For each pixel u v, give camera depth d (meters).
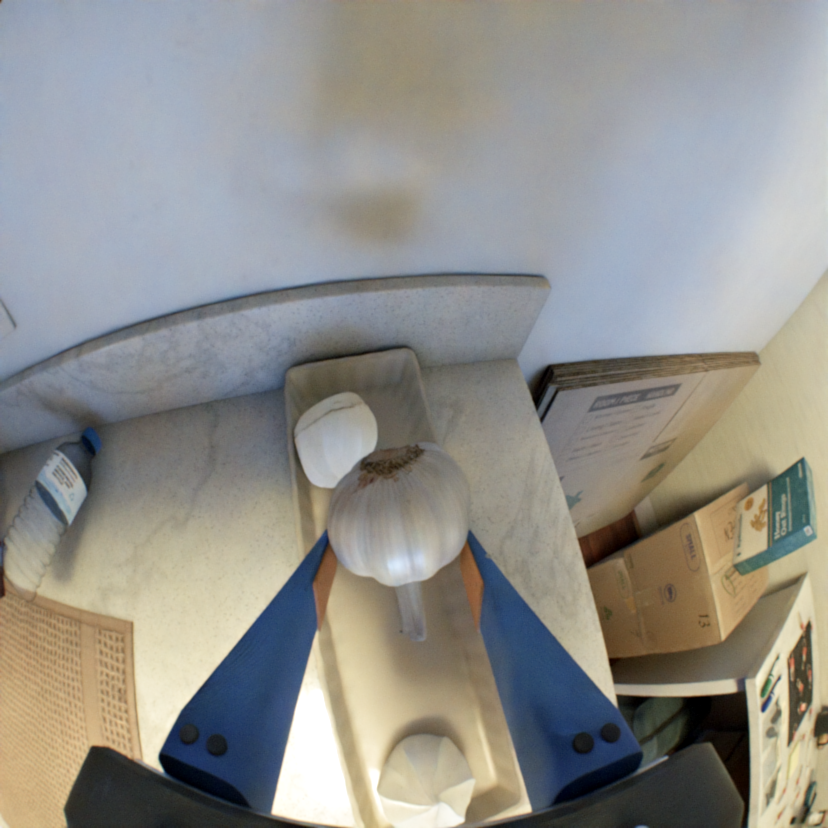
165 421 0.293
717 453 0.934
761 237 0.305
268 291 0.256
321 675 0.200
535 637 0.079
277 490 0.289
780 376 0.642
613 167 0.226
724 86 0.140
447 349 0.354
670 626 0.728
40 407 0.204
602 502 0.992
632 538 1.337
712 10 0.084
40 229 0.111
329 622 0.244
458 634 0.258
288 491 0.291
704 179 0.232
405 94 0.164
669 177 0.233
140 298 0.207
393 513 0.112
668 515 1.191
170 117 0.122
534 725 0.057
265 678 0.062
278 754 0.056
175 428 0.292
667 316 0.434
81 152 0.099
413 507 0.112
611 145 0.208
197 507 0.267
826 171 0.164
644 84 0.160
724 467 0.903
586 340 0.437
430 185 0.222
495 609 0.095
